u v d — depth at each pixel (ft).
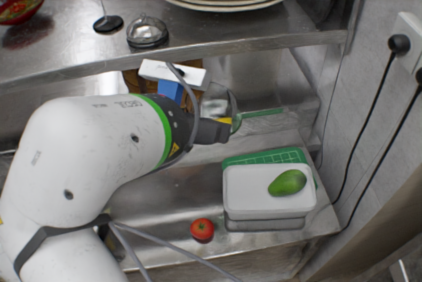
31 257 0.974
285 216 2.916
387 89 2.191
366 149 2.657
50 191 0.930
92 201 1.009
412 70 1.697
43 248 0.989
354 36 2.442
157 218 3.028
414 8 1.644
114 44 2.283
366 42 2.301
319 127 3.544
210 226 2.819
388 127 2.279
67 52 2.263
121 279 1.043
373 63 2.286
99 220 1.124
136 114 1.105
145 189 3.214
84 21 2.507
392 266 2.602
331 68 2.973
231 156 3.413
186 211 3.064
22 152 0.935
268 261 3.960
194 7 2.212
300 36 2.317
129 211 3.076
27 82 2.194
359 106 2.635
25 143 0.925
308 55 3.408
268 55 3.730
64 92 3.493
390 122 2.241
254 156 3.392
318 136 3.620
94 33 2.387
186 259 2.787
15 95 3.516
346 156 3.045
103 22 2.396
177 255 2.811
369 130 2.555
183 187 3.216
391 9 1.879
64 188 0.930
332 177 3.447
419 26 1.571
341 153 3.139
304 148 3.442
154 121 1.175
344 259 4.107
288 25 2.357
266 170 3.019
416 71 1.533
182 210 3.071
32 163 0.909
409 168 2.100
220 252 2.817
